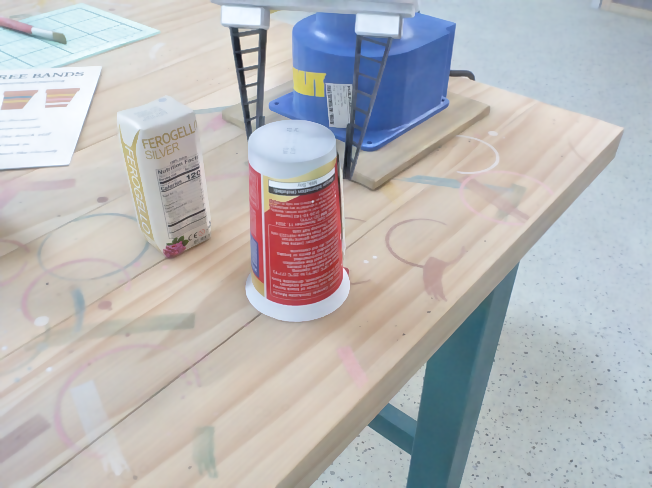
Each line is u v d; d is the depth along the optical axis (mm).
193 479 303
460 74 683
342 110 538
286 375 355
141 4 875
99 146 558
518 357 1364
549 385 1304
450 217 478
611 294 1527
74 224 466
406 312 396
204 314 393
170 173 394
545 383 1308
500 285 668
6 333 378
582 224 1755
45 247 444
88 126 588
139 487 300
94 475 304
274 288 381
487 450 1181
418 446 894
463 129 584
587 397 1280
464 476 1137
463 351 732
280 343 374
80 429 325
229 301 402
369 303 402
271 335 379
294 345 373
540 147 565
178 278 419
